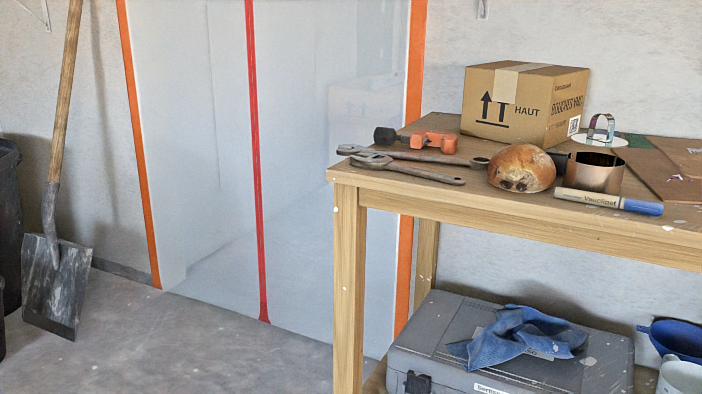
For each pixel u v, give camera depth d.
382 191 0.895
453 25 1.269
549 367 1.108
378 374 1.266
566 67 1.085
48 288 1.821
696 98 1.097
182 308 1.953
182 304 1.978
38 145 2.138
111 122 1.905
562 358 1.117
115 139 1.924
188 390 1.553
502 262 1.401
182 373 1.621
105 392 1.540
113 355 1.697
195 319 1.889
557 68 1.068
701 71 1.079
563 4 1.152
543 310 1.391
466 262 1.448
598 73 1.163
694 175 0.863
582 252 1.299
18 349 1.718
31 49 1.977
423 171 0.861
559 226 0.780
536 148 0.809
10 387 1.554
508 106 1.041
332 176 0.897
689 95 1.101
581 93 1.081
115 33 1.764
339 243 0.962
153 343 1.757
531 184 0.791
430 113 1.328
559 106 1.018
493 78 1.048
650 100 1.135
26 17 1.935
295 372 1.633
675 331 1.224
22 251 1.818
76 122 1.991
